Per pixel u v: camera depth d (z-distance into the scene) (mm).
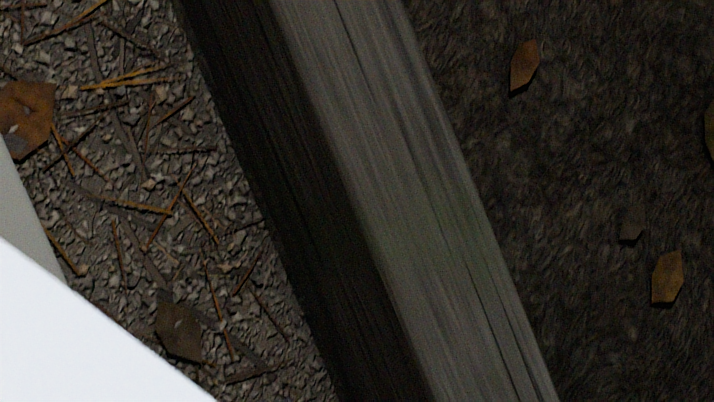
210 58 1252
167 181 1235
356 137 1200
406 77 1228
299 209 1250
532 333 1278
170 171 1234
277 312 1279
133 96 1224
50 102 1183
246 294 1265
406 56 1229
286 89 1202
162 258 1228
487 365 1251
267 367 1265
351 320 1261
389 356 1245
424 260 1226
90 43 1208
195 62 1254
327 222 1232
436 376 1226
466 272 1246
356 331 1262
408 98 1227
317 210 1235
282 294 1283
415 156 1227
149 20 1236
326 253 1249
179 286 1230
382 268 1211
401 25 1228
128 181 1217
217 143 1260
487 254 1258
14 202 378
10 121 1167
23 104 1173
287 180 1246
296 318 1288
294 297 1288
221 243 1256
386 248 1209
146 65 1232
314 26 1186
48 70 1189
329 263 1251
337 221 1223
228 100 1257
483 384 1248
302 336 1286
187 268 1239
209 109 1258
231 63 1236
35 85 1178
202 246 1247
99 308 1194
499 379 1256
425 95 1236
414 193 1225
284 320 1282
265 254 1277
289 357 1282
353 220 1209
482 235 1257
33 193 1176
